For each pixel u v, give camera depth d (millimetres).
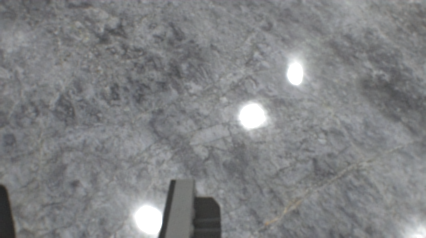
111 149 267
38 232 230
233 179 262
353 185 269
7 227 109
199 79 312
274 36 351
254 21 361
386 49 355
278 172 269
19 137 266
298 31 358
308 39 353
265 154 277
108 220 238
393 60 347
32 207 238
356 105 312
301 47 346
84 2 353
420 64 348
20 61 305
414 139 298
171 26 346
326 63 337
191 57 326
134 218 240
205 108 296
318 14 376
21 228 230
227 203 252
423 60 351
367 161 282
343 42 355
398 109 314
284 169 271
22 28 326
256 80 318
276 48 342
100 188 250
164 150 270
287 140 286
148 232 236
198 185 257
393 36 367
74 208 240
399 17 385
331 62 339
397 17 384
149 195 250
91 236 232
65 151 263
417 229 255
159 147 271
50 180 250
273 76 322
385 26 374
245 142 281
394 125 304
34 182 248
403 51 356
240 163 270
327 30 363
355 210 258
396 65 344
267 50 340
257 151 277
